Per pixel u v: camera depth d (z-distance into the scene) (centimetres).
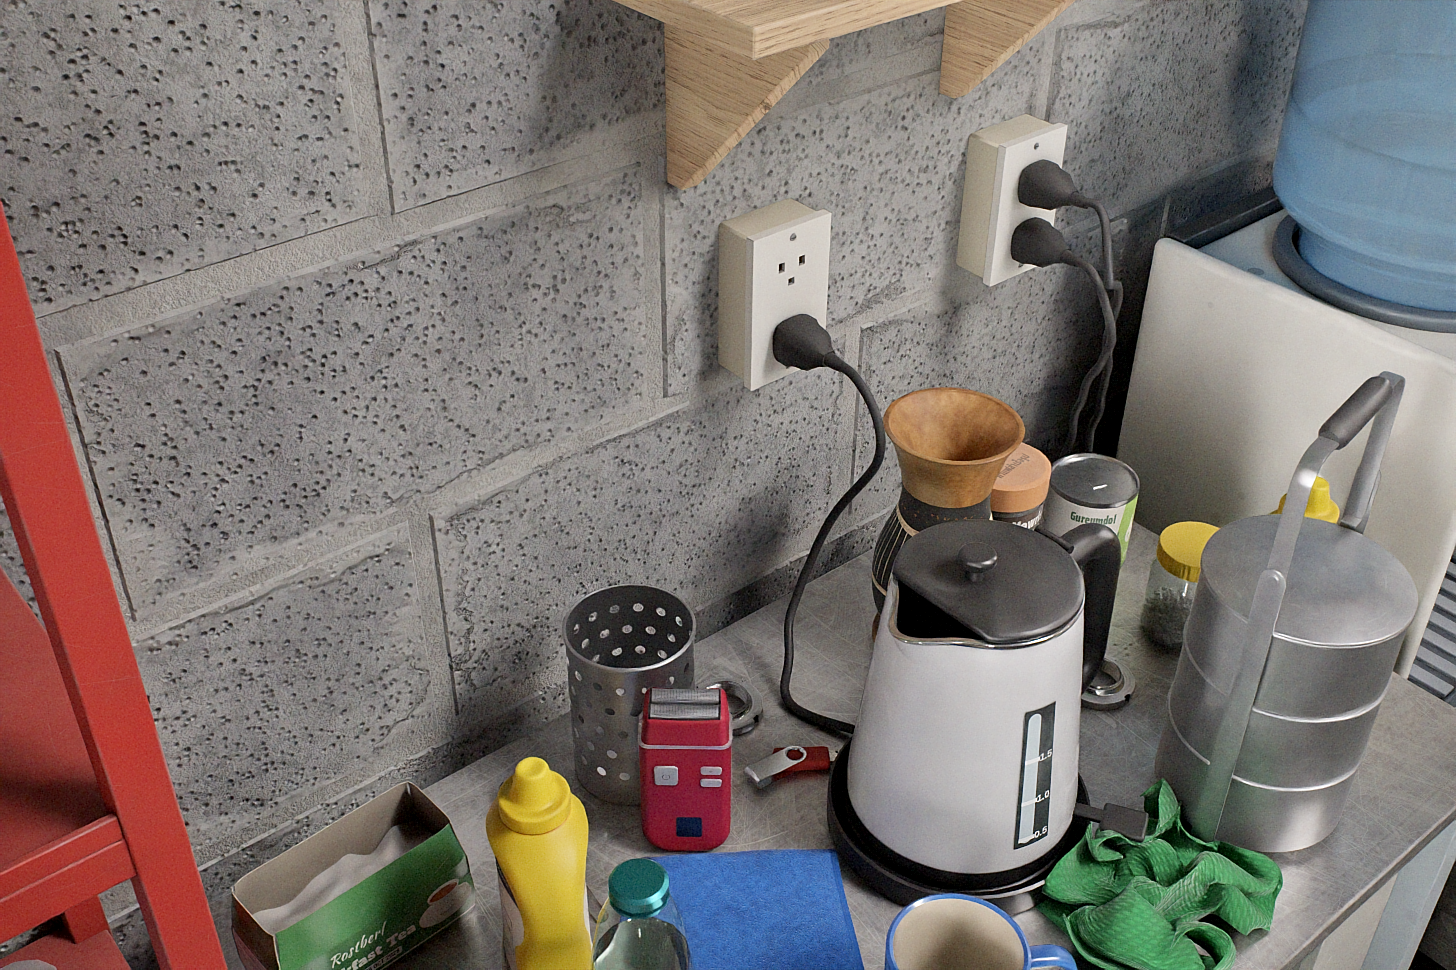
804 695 116.9
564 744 112.5
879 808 99.7
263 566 95.1
